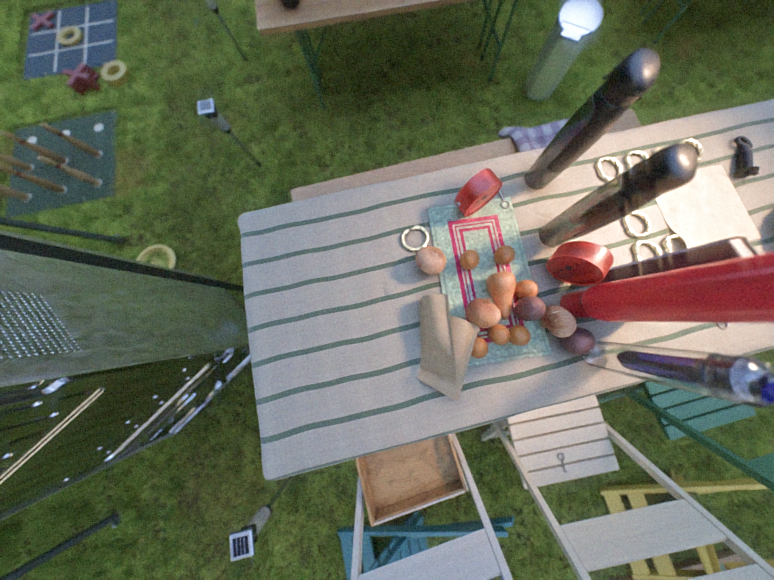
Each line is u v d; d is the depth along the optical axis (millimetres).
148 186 1405
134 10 1706
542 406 456
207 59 1609
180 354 704
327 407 459
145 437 930
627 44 1605
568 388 459
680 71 1558
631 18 1623
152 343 660
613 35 1626
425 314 447
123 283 751
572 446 721
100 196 1397
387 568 512
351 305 499
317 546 1043
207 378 973
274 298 502
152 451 1111
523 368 471
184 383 850
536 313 417
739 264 230
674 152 272
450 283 503
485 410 451
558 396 455
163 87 1551
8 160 1351
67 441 610
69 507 1066
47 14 1673
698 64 1561
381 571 510
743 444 1112
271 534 1046
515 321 486
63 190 1400
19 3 1686
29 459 557
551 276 509
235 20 1663
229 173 1428
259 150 1454
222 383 1083
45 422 517
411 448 713
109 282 712
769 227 530
